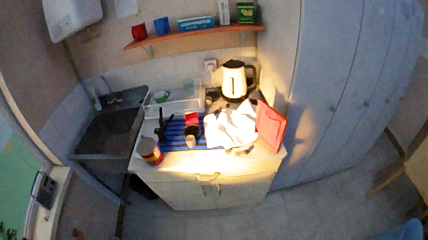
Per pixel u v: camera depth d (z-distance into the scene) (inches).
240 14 26.29
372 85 21.84
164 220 46.85
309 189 49.83
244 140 28.49
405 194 30.06
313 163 39.66
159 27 26.65
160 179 30.03
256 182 34.07
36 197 14.45
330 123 28.29
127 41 31.99
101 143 41.52
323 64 19.17
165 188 33.25
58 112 27.00
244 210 48.25
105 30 28.71
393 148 50.89
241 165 27.97
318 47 17.40
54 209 17.55
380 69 19.12
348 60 18.49
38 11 13.16
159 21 25.78
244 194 38.87
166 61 37.07
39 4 12.37
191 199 38.82
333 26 15.09
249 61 38.88
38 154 21.61
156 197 53.04
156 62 36.89
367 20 13.31
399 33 12.75
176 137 30.53
